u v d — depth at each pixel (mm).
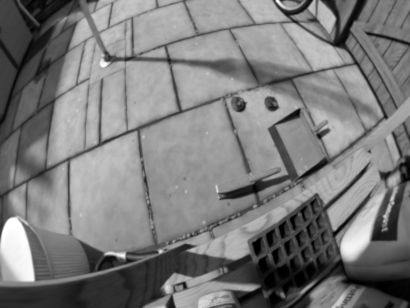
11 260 236
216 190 630
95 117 814
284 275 342
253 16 1135
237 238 409
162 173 710
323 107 841
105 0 1347
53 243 402
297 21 1159
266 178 702
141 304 136
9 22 757
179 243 611
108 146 753
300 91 876
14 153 727
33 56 1143
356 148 542
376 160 719
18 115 852
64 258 419
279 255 366
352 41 947
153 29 1070
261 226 418
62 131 786
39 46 1199
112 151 744
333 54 1033
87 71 950
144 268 178
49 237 404
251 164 725
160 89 869
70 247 488
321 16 1137
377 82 815
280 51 992
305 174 705
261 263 382
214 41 1008
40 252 312
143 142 762
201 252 397
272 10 1189
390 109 740
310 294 342
